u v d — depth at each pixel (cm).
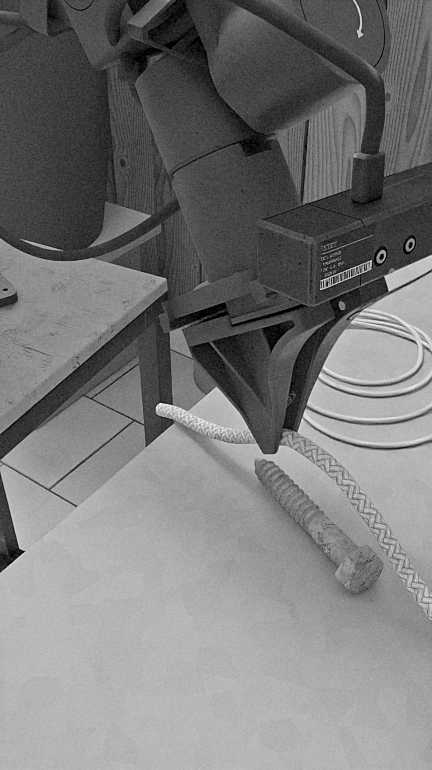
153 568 40.5
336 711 33.9
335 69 28.2
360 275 26.9
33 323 76.0
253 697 34.5
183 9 31.9
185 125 33.9
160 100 34.2
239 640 36.9
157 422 93.5
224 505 44.2
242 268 34.7
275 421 39.4
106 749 32.6
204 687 34.9
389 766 32.0
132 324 79.7
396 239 27.5
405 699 34.4
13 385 67.6
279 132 166.6
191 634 37.2
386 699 34.4
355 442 48.2
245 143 35.3
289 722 33.5
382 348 57.2
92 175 163.5
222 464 47.0
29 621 37.8
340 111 155.4
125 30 32.1
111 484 45.6
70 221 164.7
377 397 52.4
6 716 33.8
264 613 38.1
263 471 44.8
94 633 37.2
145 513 43.7
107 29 31.7
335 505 44.1
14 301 79.2
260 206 34.2
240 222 34.2
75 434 182.1
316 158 164.4
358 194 27.2
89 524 43.0
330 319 32.8
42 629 37.4
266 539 42.1
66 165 155.1
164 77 33.7
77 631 37.3
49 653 36.3
